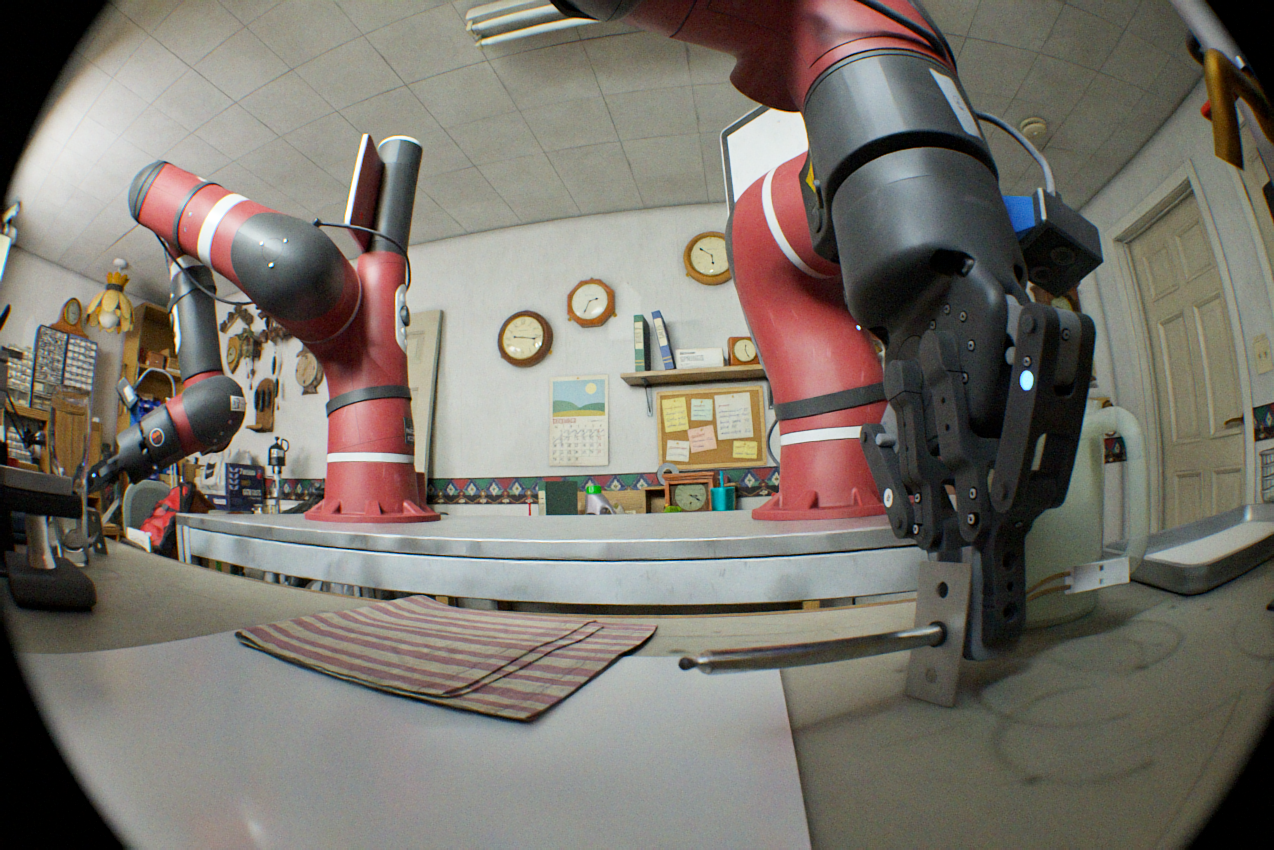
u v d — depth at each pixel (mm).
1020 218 200
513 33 1297
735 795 107
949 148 180
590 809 102
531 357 2582
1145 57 983
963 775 98
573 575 451
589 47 1490
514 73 1579
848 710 156
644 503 2321
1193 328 1552
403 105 1642
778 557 425
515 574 460
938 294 179
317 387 2805
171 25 756
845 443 583
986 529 150
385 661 191
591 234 2671
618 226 2657
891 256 175
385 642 219
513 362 2591
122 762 54
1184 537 244
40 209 1045
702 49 1520
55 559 159
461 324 2710
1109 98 1331
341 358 733
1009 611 145
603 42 1471
